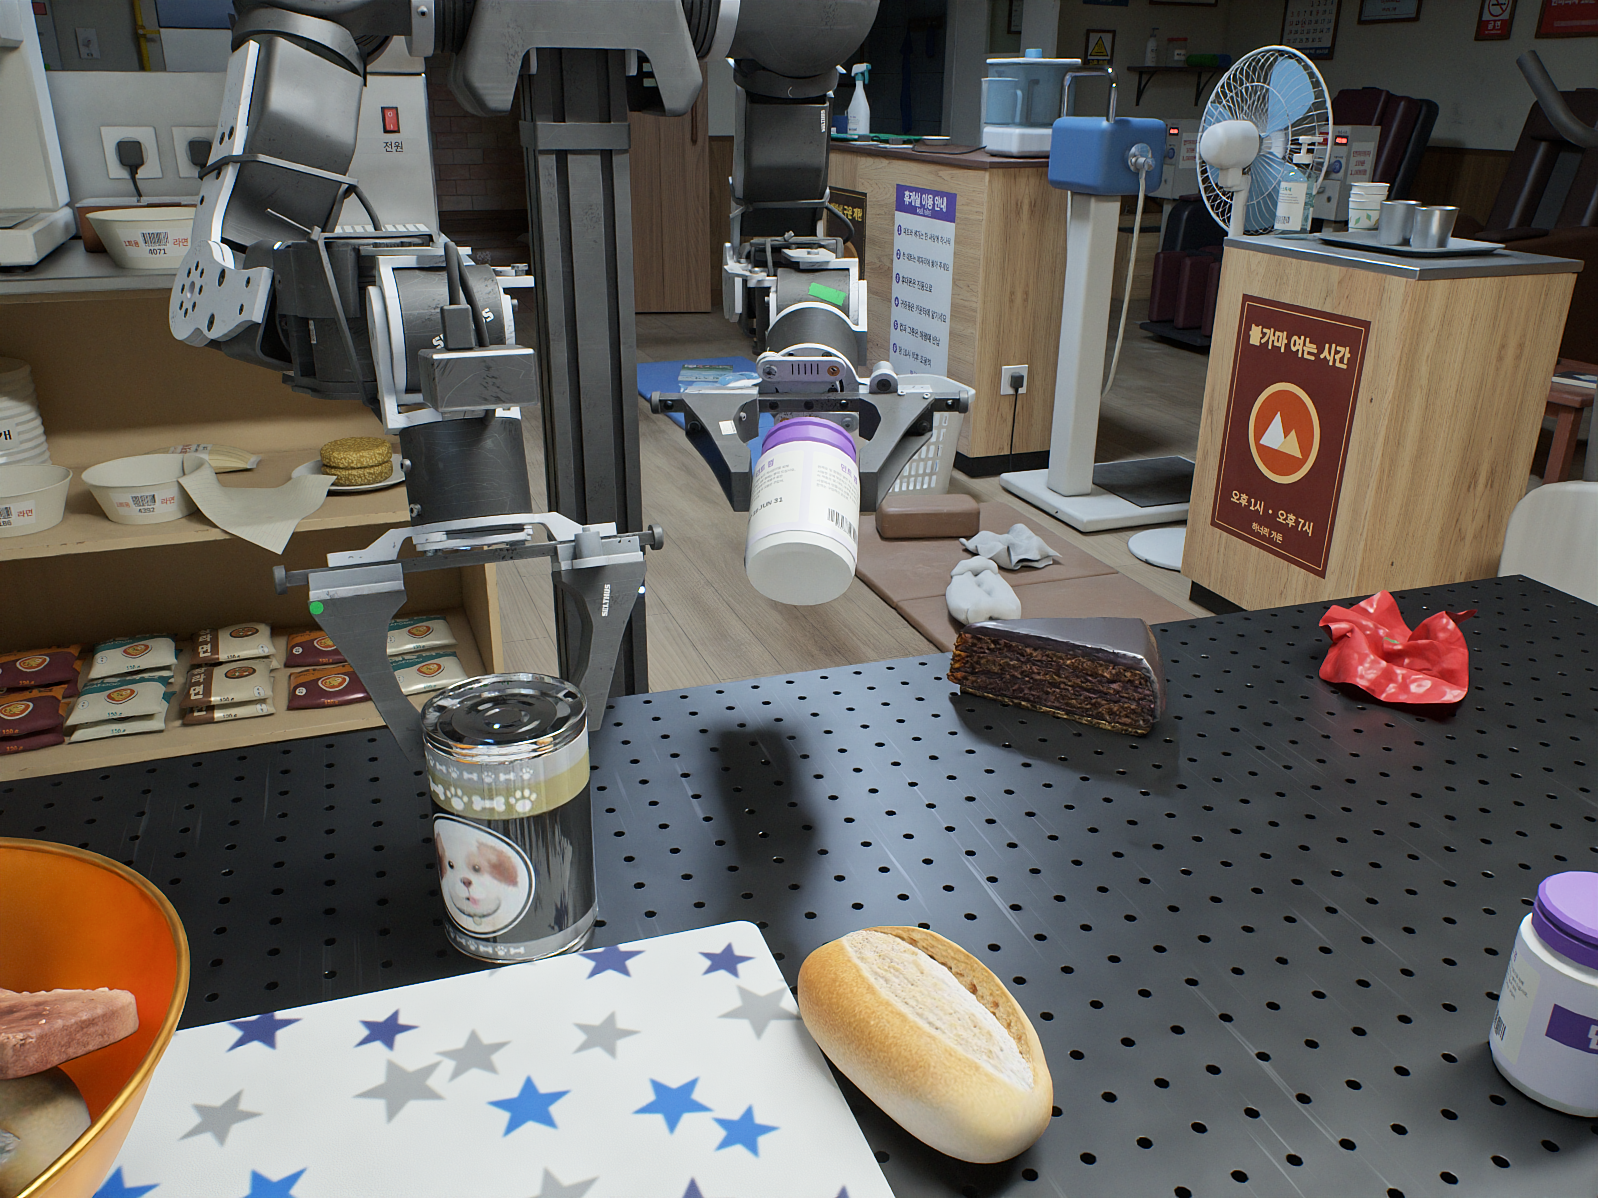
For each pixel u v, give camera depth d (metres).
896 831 0.703
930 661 0.912
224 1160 0.479
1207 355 5.720
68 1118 0.414
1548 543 2.257
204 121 2.193
